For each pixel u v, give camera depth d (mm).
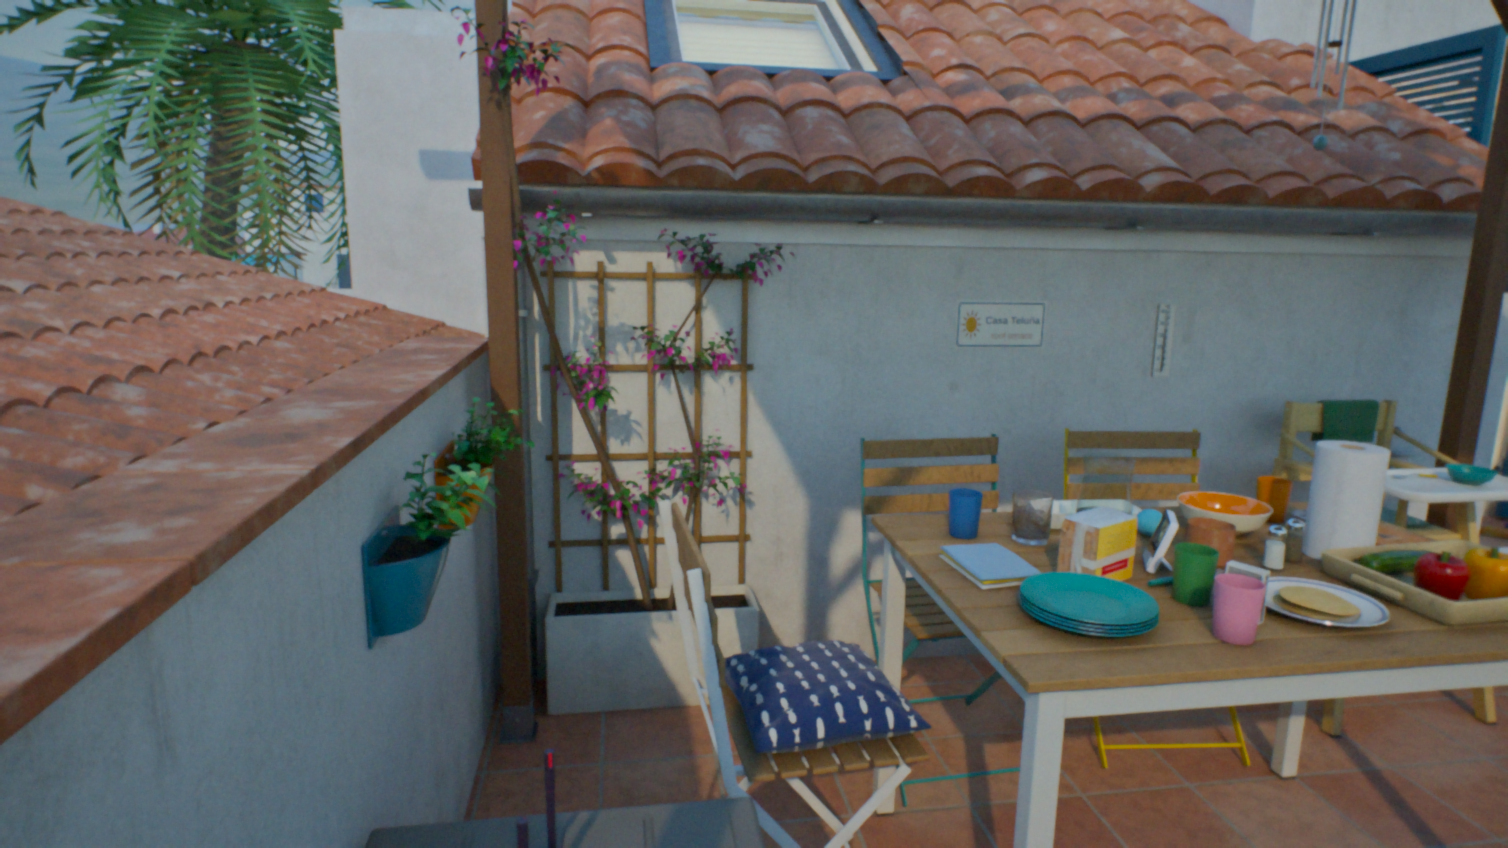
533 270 2224
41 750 571
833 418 2724
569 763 2298
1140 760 2360
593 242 2506
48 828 577
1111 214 2552
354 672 1241
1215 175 2742
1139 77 3406
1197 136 3065
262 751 921
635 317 2566
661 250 2541
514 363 2208
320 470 1052
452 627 1965
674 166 2417
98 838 632
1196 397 2917
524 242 2138
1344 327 2958
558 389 2569
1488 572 1528
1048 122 2940
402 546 1410
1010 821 2097
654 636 2532
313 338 4300
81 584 675
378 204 5920
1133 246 2756
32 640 580
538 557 2656
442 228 6015
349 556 1226
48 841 577
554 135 2450
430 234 6010
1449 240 2937
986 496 2442
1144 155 2775
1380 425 2804
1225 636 1386
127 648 672
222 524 822
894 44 3334
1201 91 3380
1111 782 2259
